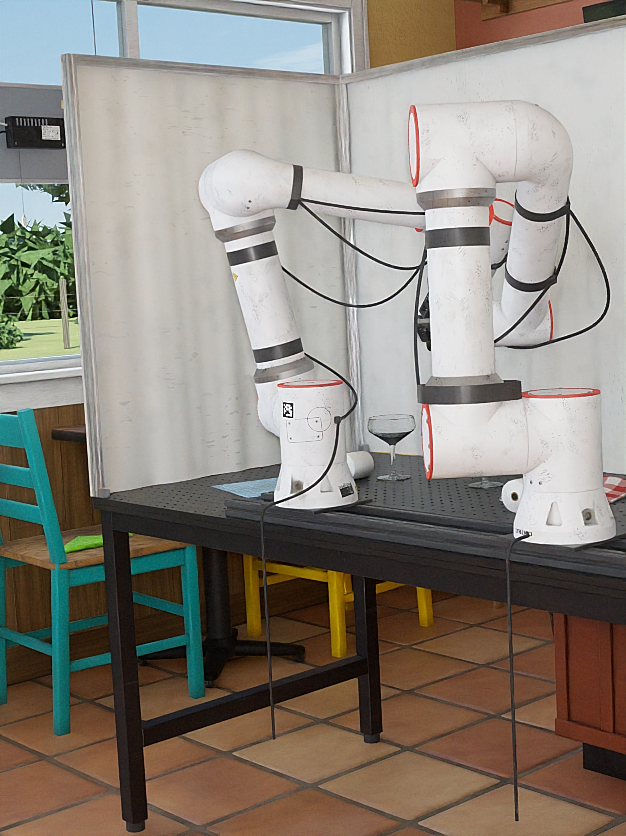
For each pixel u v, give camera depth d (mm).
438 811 2910
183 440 2968
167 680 3961
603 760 3050
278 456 3169
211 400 3029
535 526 1937
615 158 2687
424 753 3264
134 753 2854
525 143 1880
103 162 2805
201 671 3775
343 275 3276
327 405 2328
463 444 1914
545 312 2203
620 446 2750
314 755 3277
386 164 3167
